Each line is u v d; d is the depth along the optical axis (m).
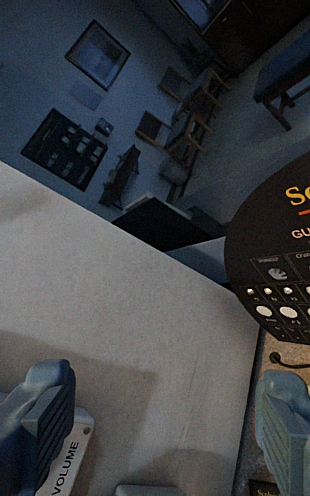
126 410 0.261
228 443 0.326
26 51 2.789
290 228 0.235
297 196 0.210
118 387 0.260
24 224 0.236
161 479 0.269
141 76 3.648
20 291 0.226
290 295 0.297
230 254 0.306
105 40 3.387
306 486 0.079
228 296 0.369
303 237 0.234
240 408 0.347
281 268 0.276
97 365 0.252
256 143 2.586
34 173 2.631
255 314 0.366
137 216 0.581
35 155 2.647
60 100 2.915
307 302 0.290
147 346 0.285
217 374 0.334
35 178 2.628
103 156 3.083
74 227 0.261
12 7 2.782
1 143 2.505
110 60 3.379
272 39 3.369
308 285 0.271
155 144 3.456
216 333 0.345
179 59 4.159
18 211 0.235
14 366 0.215
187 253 0.421
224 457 0.319
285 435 0.084
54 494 0.186
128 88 3.484
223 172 2.823
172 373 0.297
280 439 0.089
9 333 0.216
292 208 0.220
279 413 0.093
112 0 3.578
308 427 0.085
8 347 0.214
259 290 0.323
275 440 0.095
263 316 0.358
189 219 0.551
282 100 2.286
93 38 3.287
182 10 3.338
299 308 0.304
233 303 0.372
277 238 0.251
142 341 0.283
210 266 0.441
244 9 3.138
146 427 0.270
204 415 0.313
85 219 0.269
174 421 0.289
